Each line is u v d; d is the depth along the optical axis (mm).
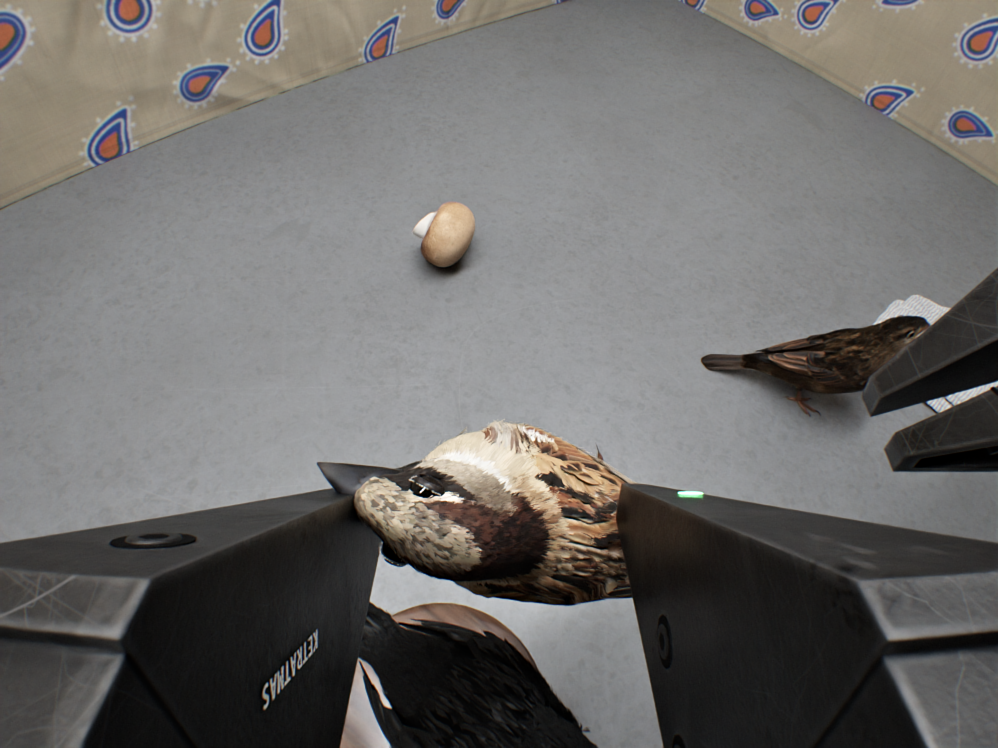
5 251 431
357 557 107
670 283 468
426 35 648
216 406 372
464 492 107
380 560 327
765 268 489
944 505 375
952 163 626
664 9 770
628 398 403
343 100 576
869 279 495
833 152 605
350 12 566
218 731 51
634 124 594
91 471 339
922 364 105
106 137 485
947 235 546
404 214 487
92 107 460
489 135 560
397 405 384
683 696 82
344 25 572
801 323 457
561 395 400
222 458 352
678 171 555
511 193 513
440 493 105
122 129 491
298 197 489
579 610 321
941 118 623
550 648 308
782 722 52
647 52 689
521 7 712
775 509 83
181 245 448
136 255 439
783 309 464
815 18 671
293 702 71
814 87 687
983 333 96
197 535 61
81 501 328
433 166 526
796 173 574
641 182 539
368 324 419
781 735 52
